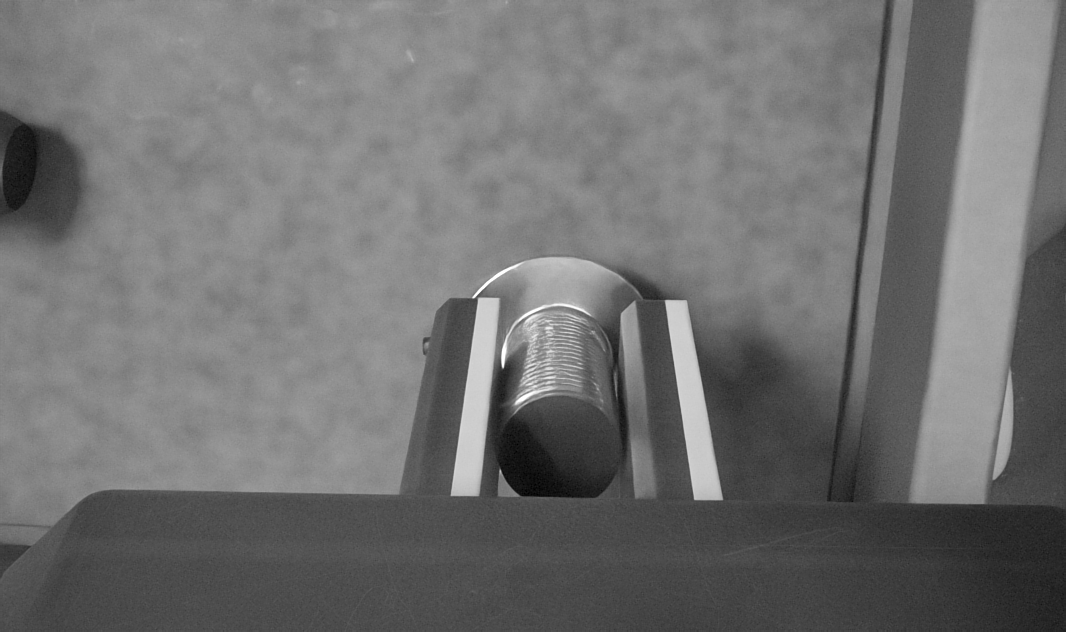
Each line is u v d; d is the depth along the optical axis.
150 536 0.115
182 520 0.117
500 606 0.108
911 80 0.196
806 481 0.218
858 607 0.107
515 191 0.205
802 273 0.208
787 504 0.118
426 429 0.149
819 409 0.214
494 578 0.111
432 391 0.156
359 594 0.109
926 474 0.186
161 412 0.217
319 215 0.207
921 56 0.192
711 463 0.142
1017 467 1.185
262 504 0.119
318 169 0.205
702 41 0.198
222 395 0.216
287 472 0.219
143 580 0.111
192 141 0.204
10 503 0.222
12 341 0.214
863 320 0.213
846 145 0.202
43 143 0.205
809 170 0.203
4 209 0.196
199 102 0.203
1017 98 0.171
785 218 0.206
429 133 0.203
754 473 0.217
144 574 0.111
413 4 0.198
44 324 0.213
